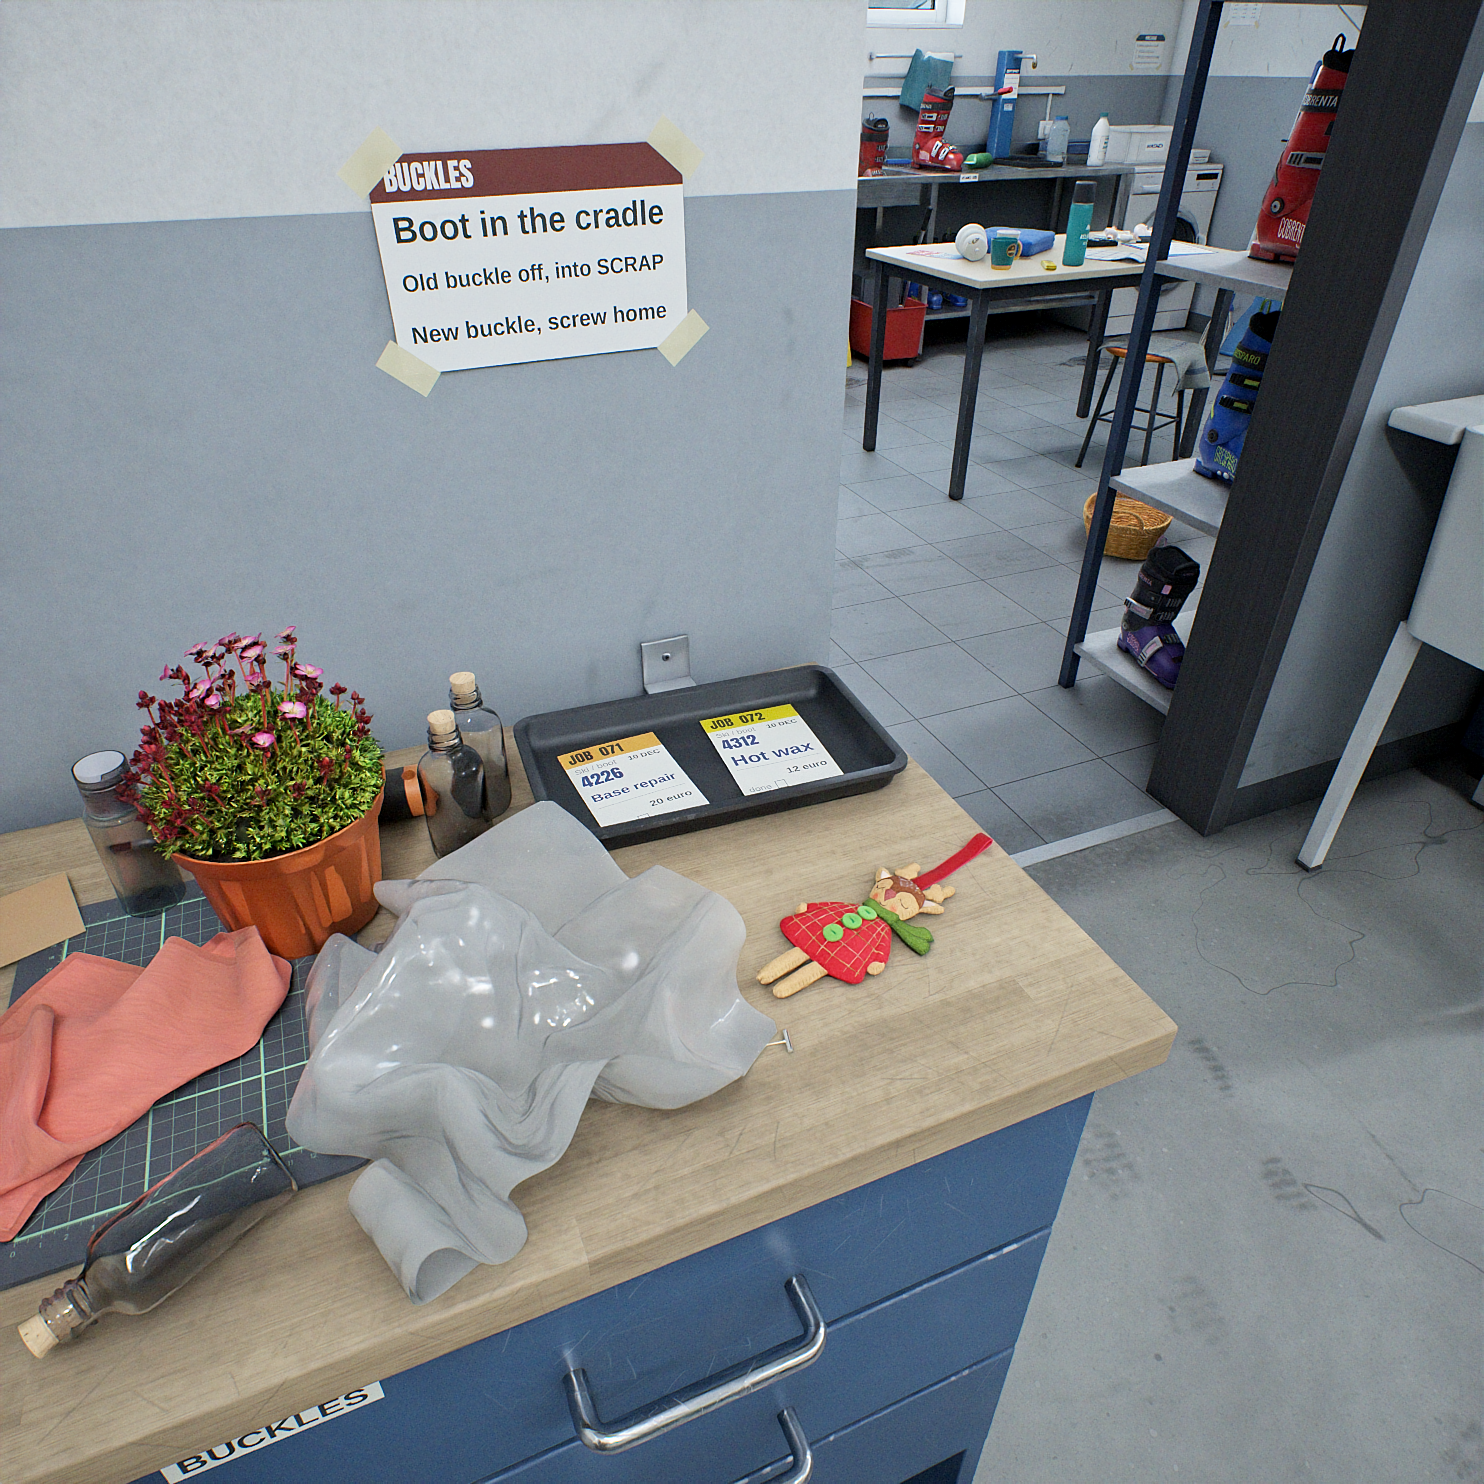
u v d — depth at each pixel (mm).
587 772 714
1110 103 5659
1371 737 1817
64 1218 441
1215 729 1981
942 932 590
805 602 843
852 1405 655
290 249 576
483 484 688
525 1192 455
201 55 519
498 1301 420
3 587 607
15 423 568
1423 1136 1497
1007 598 2990
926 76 5096
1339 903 1911
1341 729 2082
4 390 558
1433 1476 1138
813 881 627
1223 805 2037
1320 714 2024
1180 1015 1687
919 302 5127
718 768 720
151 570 634
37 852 649
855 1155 472
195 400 596
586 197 620
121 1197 449
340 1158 465
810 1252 528
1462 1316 1283
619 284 653
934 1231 571
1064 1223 1385
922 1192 542
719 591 805
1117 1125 1513
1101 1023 535
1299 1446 1163
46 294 544
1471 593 1581
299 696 515
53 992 545
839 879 628
